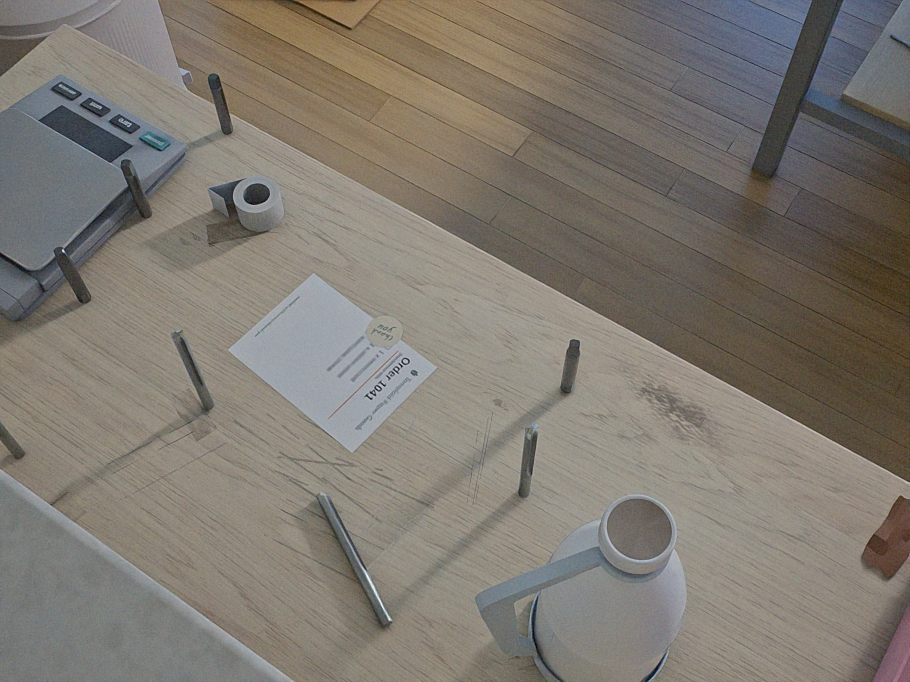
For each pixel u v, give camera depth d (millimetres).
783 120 2027
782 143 2072
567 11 2403
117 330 944
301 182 1025
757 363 1950
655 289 2032
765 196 2139
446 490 866
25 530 156
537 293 960
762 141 2098
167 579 831
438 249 985
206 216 1005
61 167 991
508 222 2112
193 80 2307
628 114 2249
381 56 2338
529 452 789
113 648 148
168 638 148
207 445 888
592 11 2401
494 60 2329
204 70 2321
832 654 799
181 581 831
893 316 1998
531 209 2128
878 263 2057
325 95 2282
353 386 914
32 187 980
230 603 822
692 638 806
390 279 969
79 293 942
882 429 1883
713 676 792
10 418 902
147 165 1001
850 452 881
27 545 155
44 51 1113
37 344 938
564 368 877
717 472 872
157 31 1820
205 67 2326
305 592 825
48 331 944
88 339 940
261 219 980
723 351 1963
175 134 1056
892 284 2033
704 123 2236
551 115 2250
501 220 2115
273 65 2327
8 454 885
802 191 2145
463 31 2374
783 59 2324
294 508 860
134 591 152
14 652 147
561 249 2079
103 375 922
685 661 797
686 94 2276
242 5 2420
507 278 968
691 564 834
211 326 945
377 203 1012
